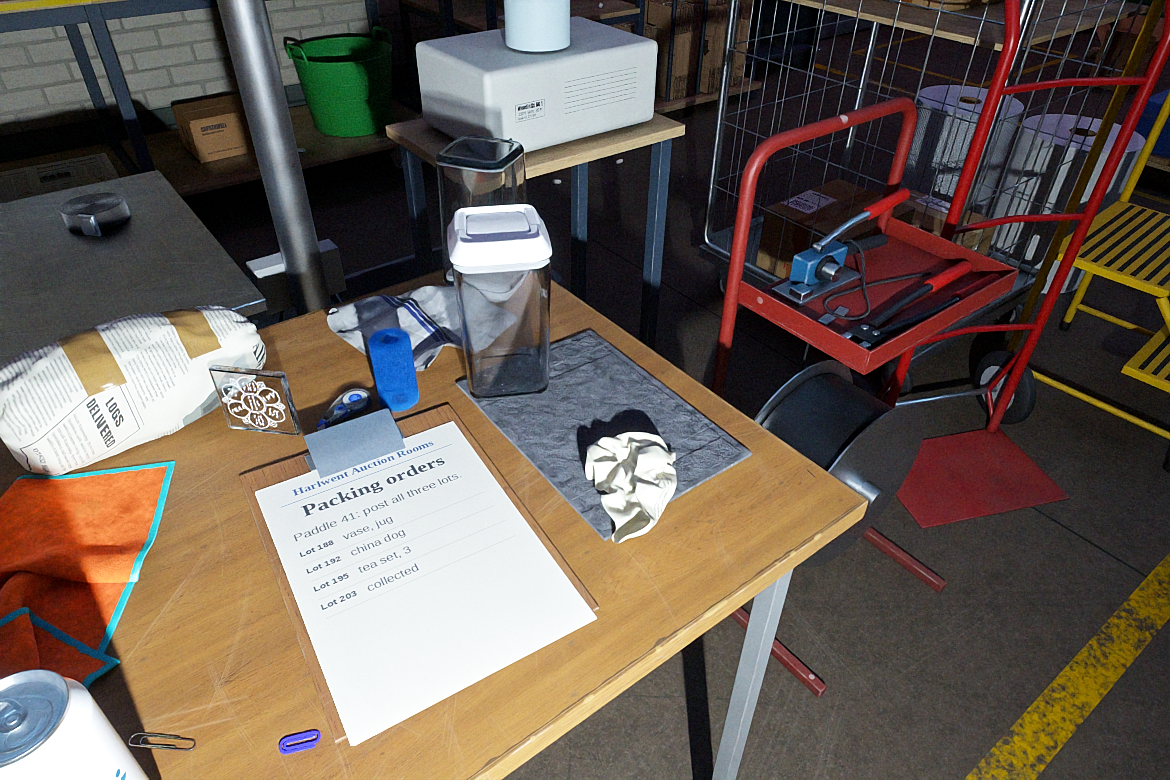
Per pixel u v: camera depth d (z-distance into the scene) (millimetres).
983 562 1721
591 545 714
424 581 673
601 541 718
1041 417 2127
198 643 627
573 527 731
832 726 1414
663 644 632
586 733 1397
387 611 648
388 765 551
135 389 762
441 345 908
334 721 572
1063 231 1923
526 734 570
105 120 3005
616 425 844
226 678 603
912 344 1148
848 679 1489
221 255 1229
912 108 1288
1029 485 1907
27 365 739
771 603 853
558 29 1256
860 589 1658
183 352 789
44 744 396
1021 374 1937
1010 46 1375
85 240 1264
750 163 1117
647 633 640
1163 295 1822
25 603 642
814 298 1243
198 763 550
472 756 557
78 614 644
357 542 707
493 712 584
